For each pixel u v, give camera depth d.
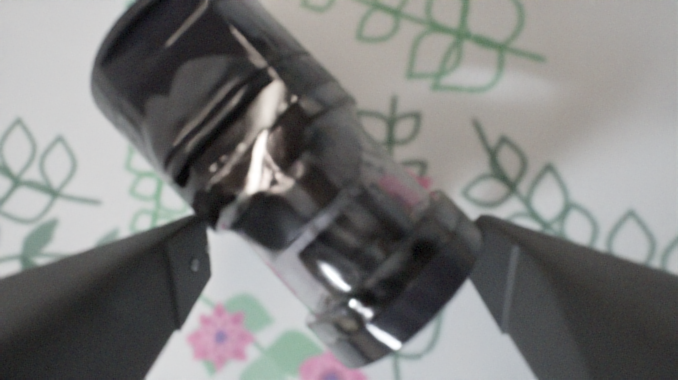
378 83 0.120
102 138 0.126
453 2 0.119
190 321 0.122
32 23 0.129
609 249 0.113
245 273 0.121
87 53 0.127
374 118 0.119
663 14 0.114
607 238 0.113
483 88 0.117
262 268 0.120
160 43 0.075
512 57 0.117
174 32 0.075
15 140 0.128
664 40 0.114
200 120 0.071
